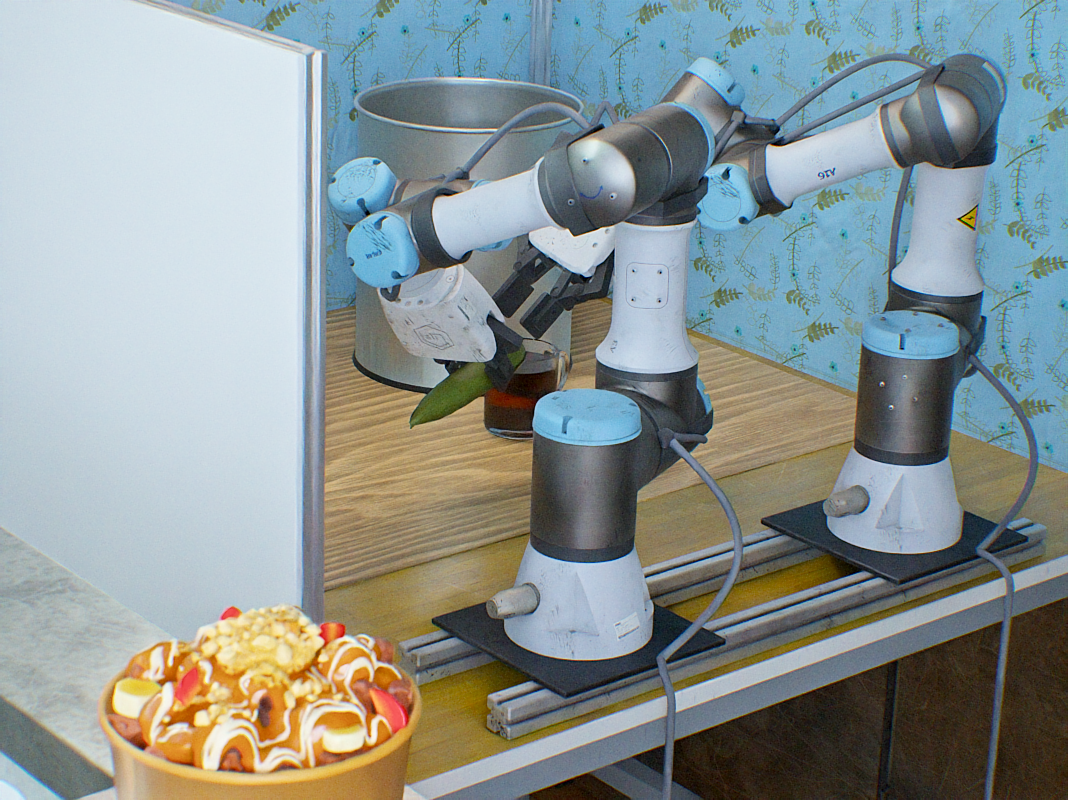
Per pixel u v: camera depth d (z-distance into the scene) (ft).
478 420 9.111
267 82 5.793
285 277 5.888
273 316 5.960
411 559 7.908
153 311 6.391
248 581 6.278
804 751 10.704
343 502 8.332
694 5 9.851
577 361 9.770
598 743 7.009
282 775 3.634
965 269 8.006
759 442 8.998
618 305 7.198
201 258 6.163
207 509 6.368
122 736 3.742
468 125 9.850
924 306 8.000
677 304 7.176
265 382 6.042
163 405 6.441
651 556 8.011
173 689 3.756
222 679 3.768
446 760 6.678
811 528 7.962
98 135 6.440
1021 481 8.742
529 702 6.800
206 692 3.767
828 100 9.388
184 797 3.674
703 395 7.391
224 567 6.356
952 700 9.959
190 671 3.770
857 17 9.198
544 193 6.839
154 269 6.348
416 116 9.780
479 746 6.759
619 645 7.025
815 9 9.353
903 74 9.077
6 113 6.802
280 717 3.742
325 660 3.814
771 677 7.357
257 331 6.027
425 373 9.344
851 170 7.709
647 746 7.144
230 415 6.196
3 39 6.737
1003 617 8.067
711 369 9.735
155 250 6.327
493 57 10.468
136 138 6.296
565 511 6.936
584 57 10.417
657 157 6.840
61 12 6.469
